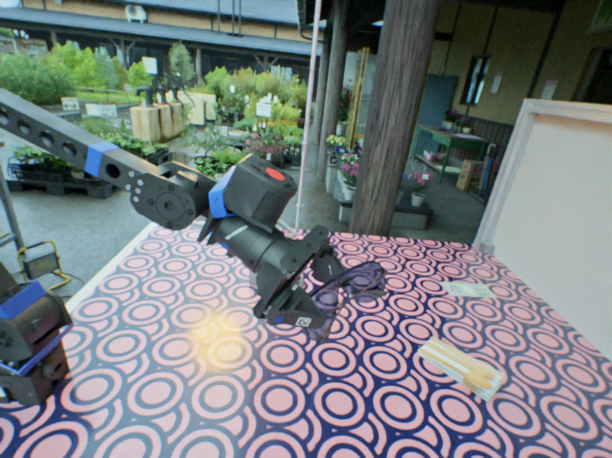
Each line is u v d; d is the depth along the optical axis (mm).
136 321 787
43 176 3791
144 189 384
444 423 623
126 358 687
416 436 594
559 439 617
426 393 681
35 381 560
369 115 1656
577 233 949
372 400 653
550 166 1069
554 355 824
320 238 413
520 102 5074
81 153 391
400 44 1458
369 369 724
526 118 1151
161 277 960
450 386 704
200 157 4439
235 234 397
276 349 750
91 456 512
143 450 527
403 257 1228
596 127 916
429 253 1281
